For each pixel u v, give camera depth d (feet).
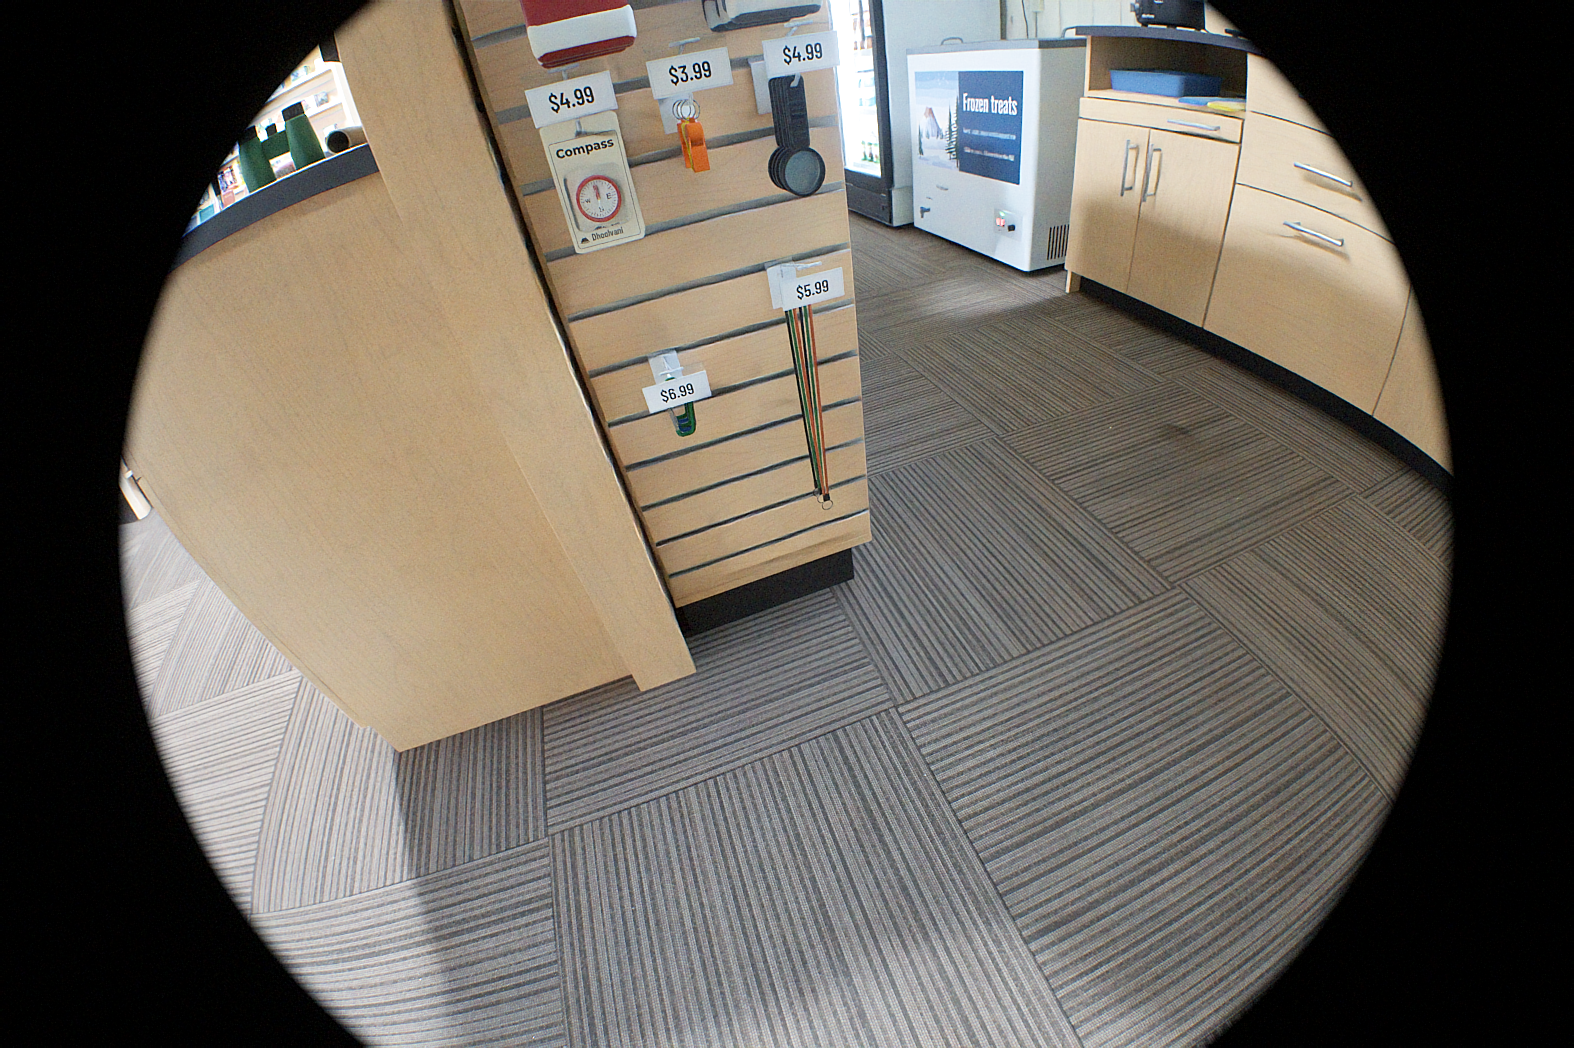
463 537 2.675
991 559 3.879
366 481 2.360
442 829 2.952
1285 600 3.234
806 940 2.367
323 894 2.696
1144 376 5.338
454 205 1.771
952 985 2.151
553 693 3.481
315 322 1.945
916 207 9.403
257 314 1.848
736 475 3.002
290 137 1.852
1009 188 7.098
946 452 4.863
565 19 1.361
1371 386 3.861
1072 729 2.902
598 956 2.407
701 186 2.156
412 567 2.674
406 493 2.455
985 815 2.656
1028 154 6.544
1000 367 5.825
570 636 3.254
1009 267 7.967
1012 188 7.045
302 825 3.026
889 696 3.220
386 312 2.019
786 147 1.995
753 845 2.714
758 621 3.769
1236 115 4.148
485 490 2.575
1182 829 2.430
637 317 2.376
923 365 6.085
